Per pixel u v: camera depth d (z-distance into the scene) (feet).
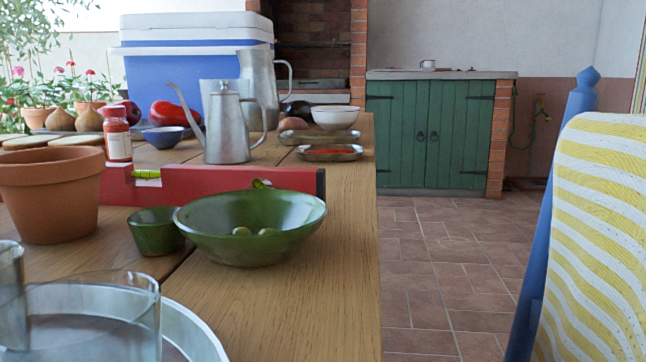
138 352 0.833
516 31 11.055
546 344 1.688
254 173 1.656
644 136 1.182
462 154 9.989
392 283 6.200
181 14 4.500
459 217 8.942
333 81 10.244
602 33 10.664
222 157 2.524
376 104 9.907
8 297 0.965
